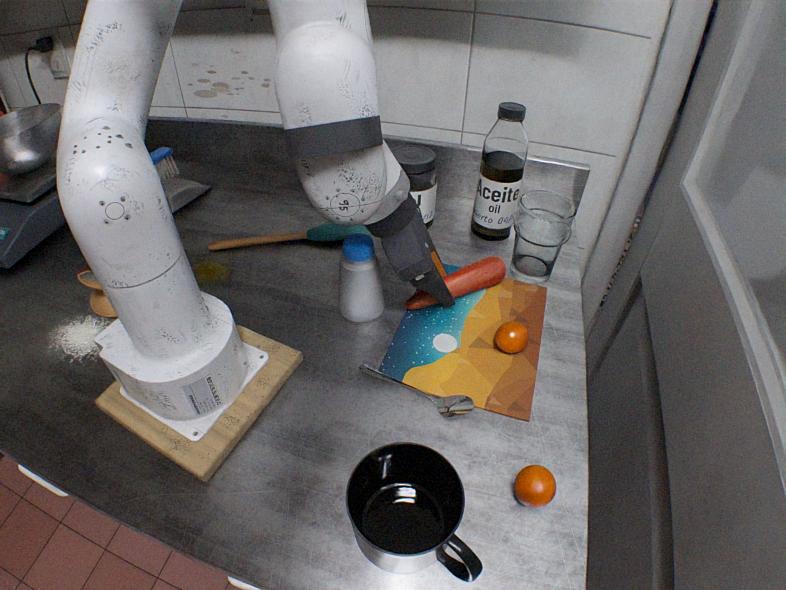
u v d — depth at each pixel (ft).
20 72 2.926
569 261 2.162
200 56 2.507
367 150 1.089
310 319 1.832
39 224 2.147
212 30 2.371
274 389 1.520
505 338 1.627
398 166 1.418
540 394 1.559
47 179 2.177
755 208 1.259
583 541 1.157
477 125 2.369
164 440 1.326
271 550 1.137
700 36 1.700
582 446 1.396
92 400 1.480
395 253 1.515
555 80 2.086
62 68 2.769
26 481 3.823
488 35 2.033
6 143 1.984
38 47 2.545
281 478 1.306
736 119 1.456
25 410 1.417
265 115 2.684
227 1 2.229
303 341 1.738
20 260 2.124
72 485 1.223
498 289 1.975
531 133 2.310
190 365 1.265
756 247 1.222
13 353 1.623
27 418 1.392
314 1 0.927
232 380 1.413
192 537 1.146
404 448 1.160
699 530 1.093
